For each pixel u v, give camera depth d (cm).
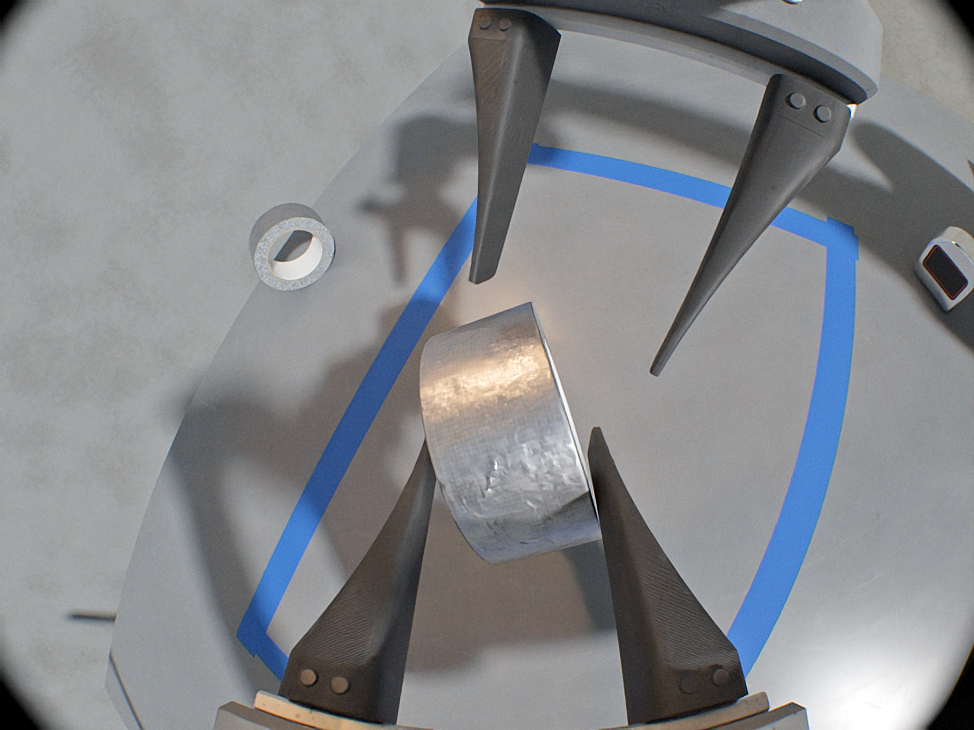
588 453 14.5
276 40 46.9
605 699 22.6
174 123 39.9
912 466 20.2
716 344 31.7
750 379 29.5
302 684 5.8
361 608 7.8
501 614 28.3
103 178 33.8
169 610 37.4
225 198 53.1
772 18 5.2
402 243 48.6
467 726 24.2
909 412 22.1
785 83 6.3
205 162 47.3
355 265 49.7
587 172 44.2
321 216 57.5
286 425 42.9
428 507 12.5
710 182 38.5
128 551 49.4
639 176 41.7
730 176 38.0
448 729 24.4
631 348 34.2
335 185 60.1
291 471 40.1
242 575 36.6
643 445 30.6
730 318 32.2
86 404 40.2
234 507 40.7
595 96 50.4
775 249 33.0
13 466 28.1
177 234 47.9
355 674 6.2
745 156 8.3
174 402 55.7
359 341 44.2
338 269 50.6
